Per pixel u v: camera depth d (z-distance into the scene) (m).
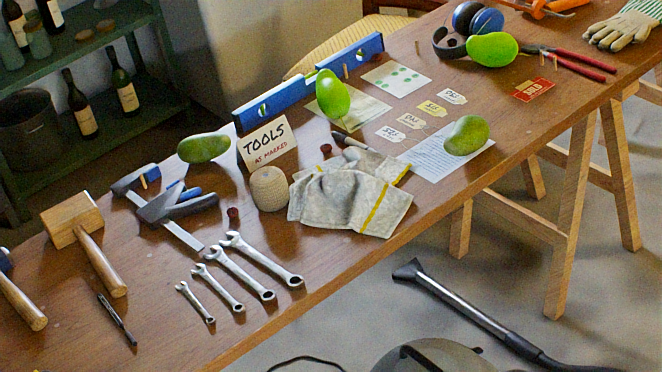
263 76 3.345
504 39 2.006
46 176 3.200
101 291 1.685
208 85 3.369
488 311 2.465
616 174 2.318
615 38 2.018
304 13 3.340
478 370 1.759
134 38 3.599
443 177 1.771
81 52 3.068
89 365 1.534
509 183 2.884
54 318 1.648
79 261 1.770
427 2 2.893
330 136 1.955
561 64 2.008
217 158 1.968
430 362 1.717
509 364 2.304
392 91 2.052
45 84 3.460
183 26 3.270
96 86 3.610
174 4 3.232
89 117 3.289
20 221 3.217
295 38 3.364
